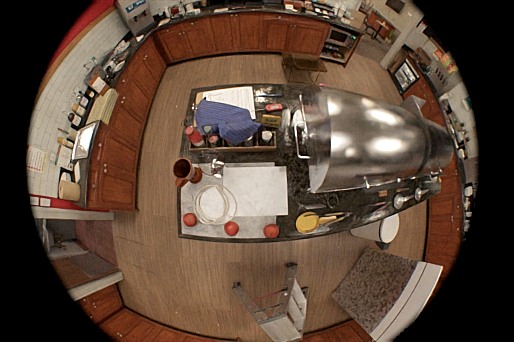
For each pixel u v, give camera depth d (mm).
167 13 1219
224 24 1455
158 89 1972
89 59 732
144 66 1414
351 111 381
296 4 1228
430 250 990
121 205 1185
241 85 842
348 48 1735
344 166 398
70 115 653
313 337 865
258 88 834
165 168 1654
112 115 1043
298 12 1224
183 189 696
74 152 757
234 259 1410
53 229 735
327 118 384
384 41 2835
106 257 1273
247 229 652
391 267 754
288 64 1882
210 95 820
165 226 1485
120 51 1136
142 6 833
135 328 653
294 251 1426
